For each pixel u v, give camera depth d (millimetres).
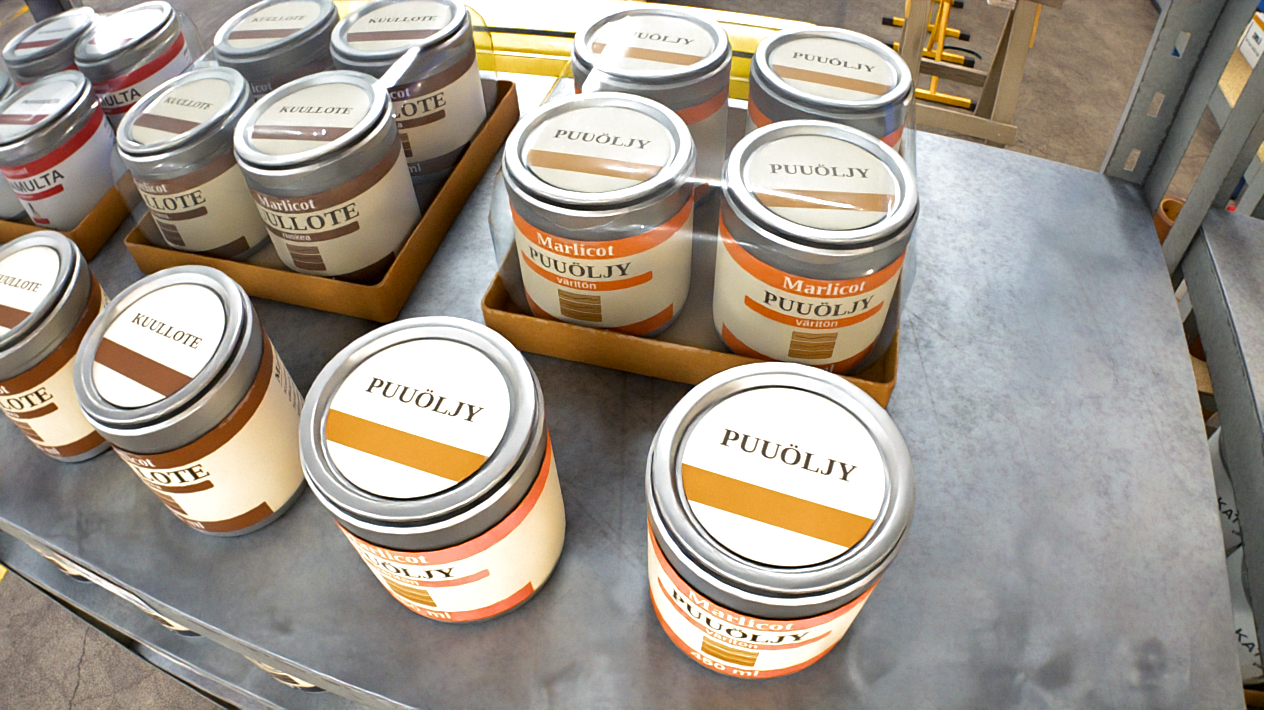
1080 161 2864
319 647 303
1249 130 397
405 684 294
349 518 242
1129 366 386
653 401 381
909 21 2385
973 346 398
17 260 328
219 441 289
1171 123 447
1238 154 410
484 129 480
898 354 396
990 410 372
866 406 258
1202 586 301
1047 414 369
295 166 355
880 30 3505
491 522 255
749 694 290
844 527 234
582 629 310
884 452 251
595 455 363
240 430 296
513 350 277
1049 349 395
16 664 1628
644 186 326
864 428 258
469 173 472
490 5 1289
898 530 229
